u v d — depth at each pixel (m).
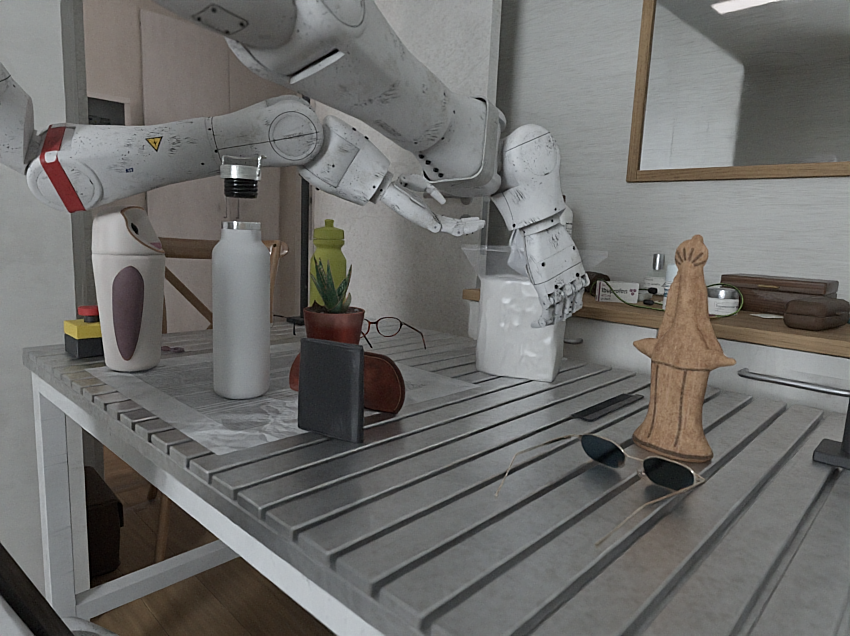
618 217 1.622
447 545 0.436
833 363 0.930
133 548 1.653
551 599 0.372
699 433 0.615
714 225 1.445
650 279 1.494
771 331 0.976
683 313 0.613
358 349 0.606
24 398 1.160
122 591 1.135
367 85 0.501
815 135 1.272
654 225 1.552
